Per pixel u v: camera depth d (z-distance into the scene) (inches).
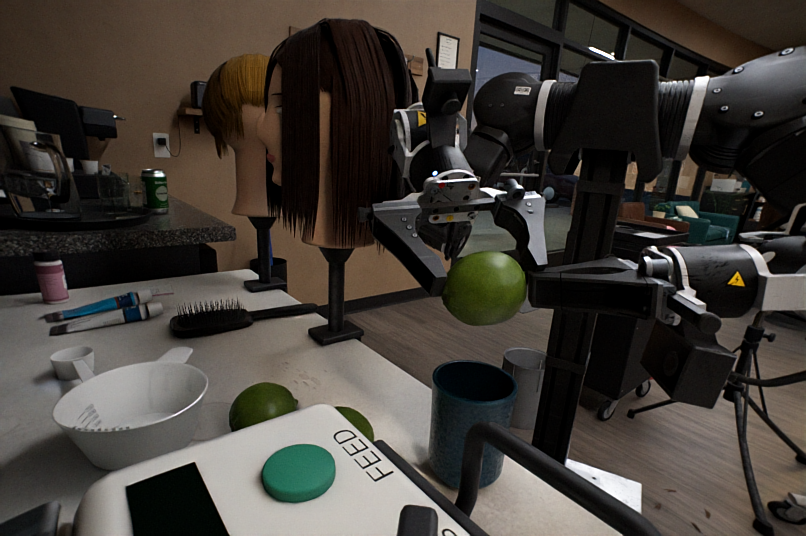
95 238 35.34
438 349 99.95
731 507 58.60
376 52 21.39
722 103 20.11
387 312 121.30
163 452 15.76
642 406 81.46
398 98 23.39
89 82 71.12
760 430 76.66
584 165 24.20
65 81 69.72
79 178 54.16
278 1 85.48
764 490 62.78
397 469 5.87
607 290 12.49
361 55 20.80
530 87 24.62
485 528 14.17
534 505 15.26
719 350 12.00
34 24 67.60
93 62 70.93
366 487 5.44
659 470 63.91
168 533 4.55
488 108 25.16
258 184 32.80
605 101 22.09
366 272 118.56
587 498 4.34
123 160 76.37
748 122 19.45
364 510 5.08
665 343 13.42
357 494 5.32
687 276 11.70
